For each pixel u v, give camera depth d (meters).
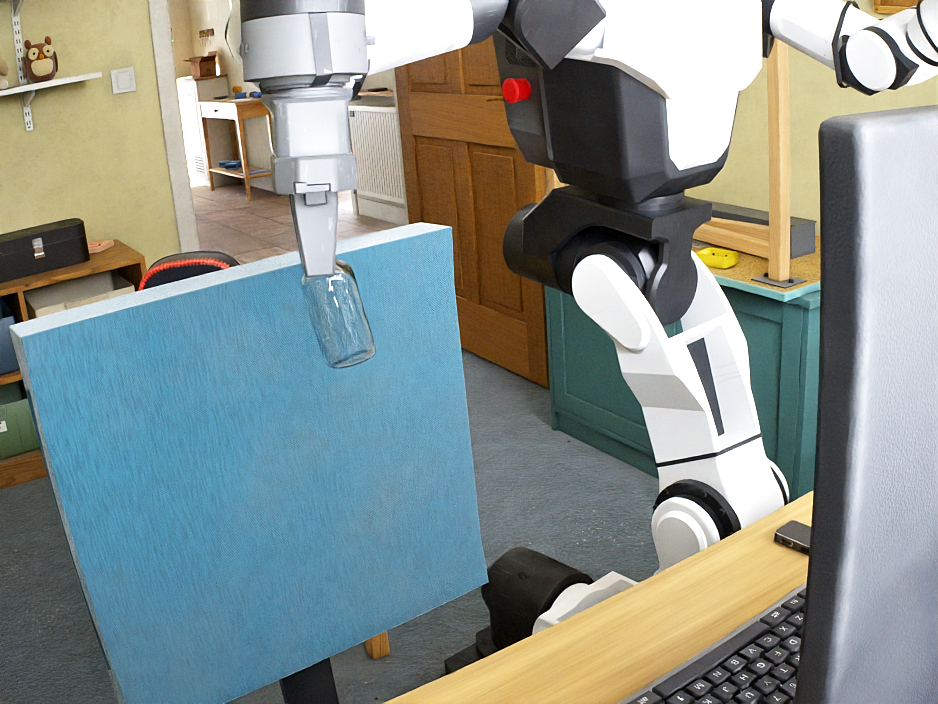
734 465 1.222
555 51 1.007
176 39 8.707
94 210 3.224
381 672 1.940
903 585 0.267
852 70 1.076
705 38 1.058
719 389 1.287
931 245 0.234
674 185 1.166
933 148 0.226
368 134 6.019
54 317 0.752
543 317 3.234
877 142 0.211
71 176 3.147
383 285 0.898
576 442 2.915
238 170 7.840
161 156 3.308
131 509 0.789
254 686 0.895
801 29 1.148
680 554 1.234
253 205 7.307
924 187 0.227
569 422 2.947
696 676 0.735
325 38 0.612
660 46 1.023
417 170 3.768
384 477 0.941
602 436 2.820
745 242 2.298
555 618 1.521
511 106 1.243
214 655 0.865
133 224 3.316
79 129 3.119
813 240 2.276
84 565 0.774
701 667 0.743
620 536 2.377
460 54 3.281
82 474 0.759
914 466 0.253
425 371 0.948
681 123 1.094
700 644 0.803
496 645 1.687
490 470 2.787
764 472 1.252
